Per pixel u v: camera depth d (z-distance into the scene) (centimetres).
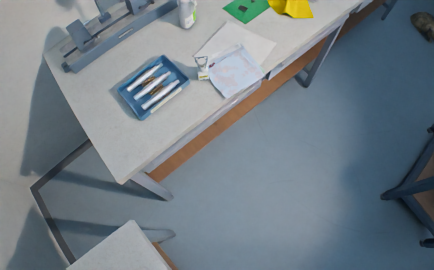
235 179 167.1
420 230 147.6
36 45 93.1
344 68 195.1
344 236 150.7
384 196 152.6
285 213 158.1
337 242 149.7
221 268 147.5
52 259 126.9
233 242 153.0
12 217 118.6
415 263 139.8
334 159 169.3
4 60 86.2
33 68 99.9
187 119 84.5
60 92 122.1
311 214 157.1
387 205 155.9
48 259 123.4
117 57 94.7
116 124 84.7
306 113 181.9
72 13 94.7
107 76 91.7
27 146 130.5
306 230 153.6
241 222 157.3
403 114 179.5
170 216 159.8
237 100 92.3
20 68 94.7
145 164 82.3
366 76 192.2
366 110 181.5
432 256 140.1
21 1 74.9
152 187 116.1
